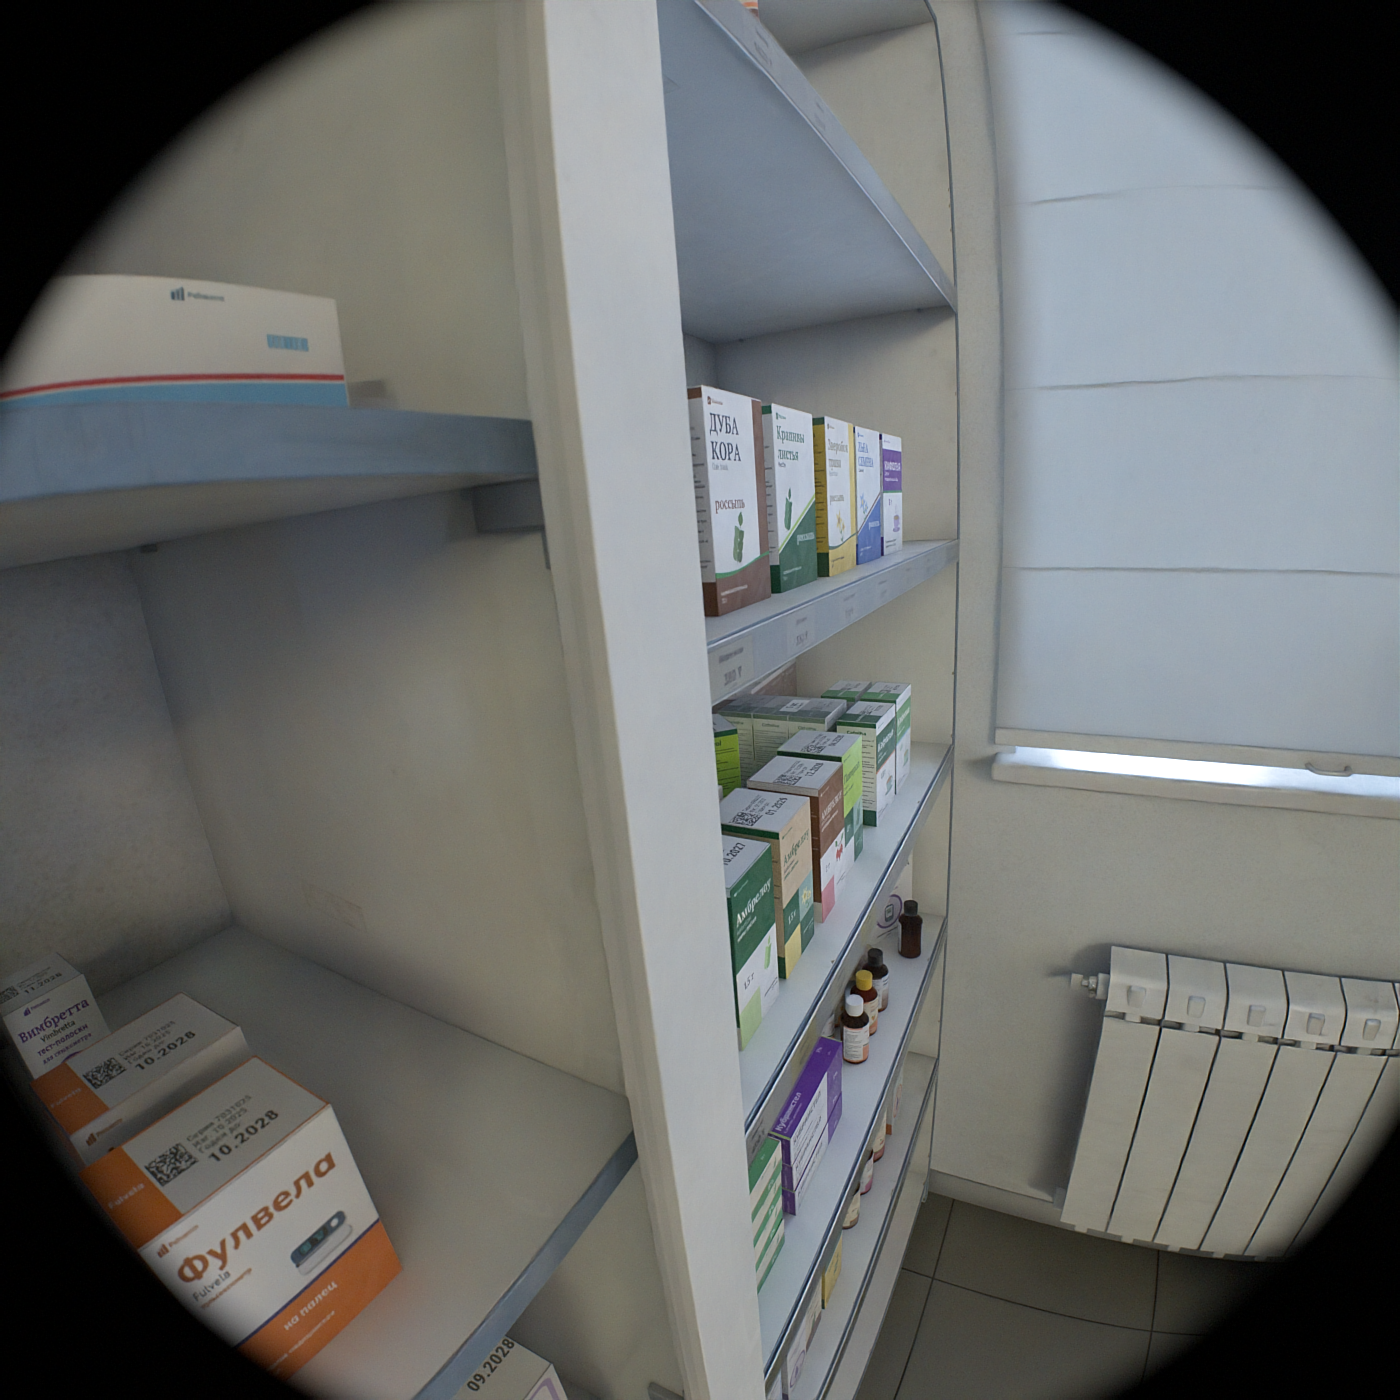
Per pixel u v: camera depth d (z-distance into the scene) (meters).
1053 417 0.848
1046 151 0.754
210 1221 0.161
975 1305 1.088
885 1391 0.962
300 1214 0.187
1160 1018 0.906
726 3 0.280
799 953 0.560
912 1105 1.095
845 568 0.598
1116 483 0.837
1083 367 0.815
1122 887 0.994
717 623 0.373
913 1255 1.199
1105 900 1.011
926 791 0.861
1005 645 0.959
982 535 0.947
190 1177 0.168
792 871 0.530
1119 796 0.961
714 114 0.383
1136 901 0.989
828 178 0.480
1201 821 0.916
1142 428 0.804
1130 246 0.748
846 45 0.791
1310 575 0.760
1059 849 1.023
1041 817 1.022
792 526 0.489
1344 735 0.787
